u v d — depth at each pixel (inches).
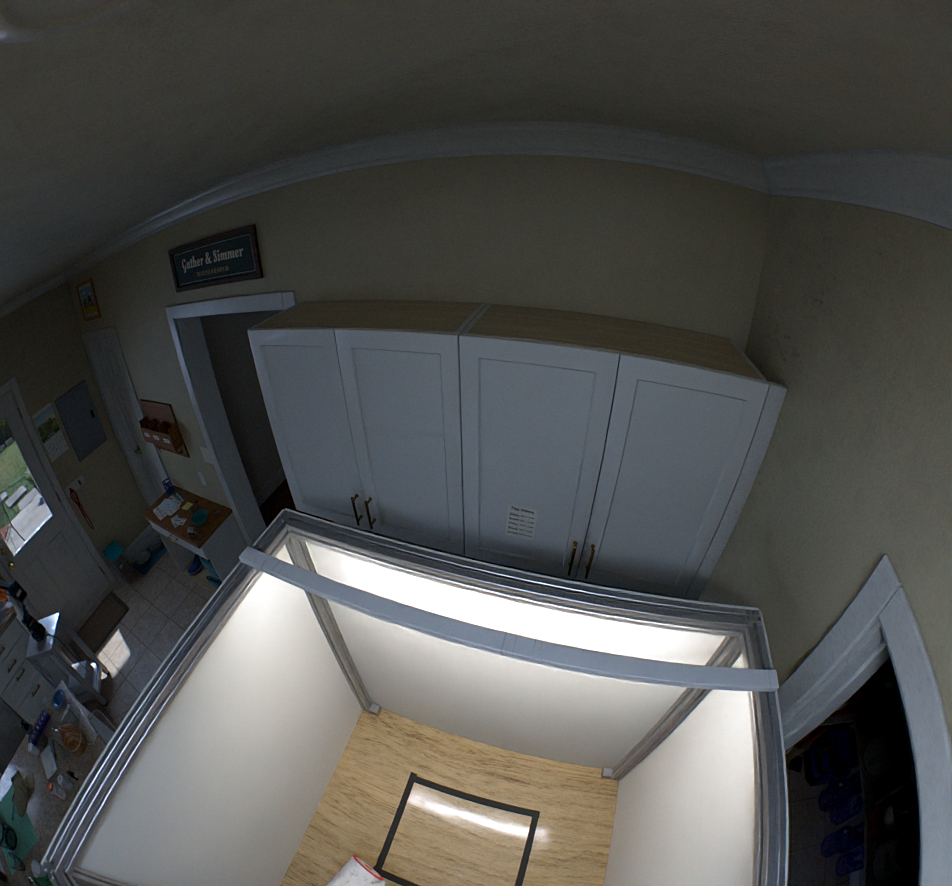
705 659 28.64
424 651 41.57
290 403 51.67
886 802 25.11
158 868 15.98
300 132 30.00
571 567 47.95
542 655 23.26
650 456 38.65
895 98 4.19
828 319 21.71
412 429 47.10
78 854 8.52
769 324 33.12
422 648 41.32
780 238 28.92
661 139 30.19
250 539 102.44
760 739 16.58
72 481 91.34
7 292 41.67
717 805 19.64
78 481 93.50
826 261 21.03
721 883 13.66
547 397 39.32
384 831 42.24
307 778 41.87
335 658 48.47
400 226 46.67
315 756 43.97
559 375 37.69
